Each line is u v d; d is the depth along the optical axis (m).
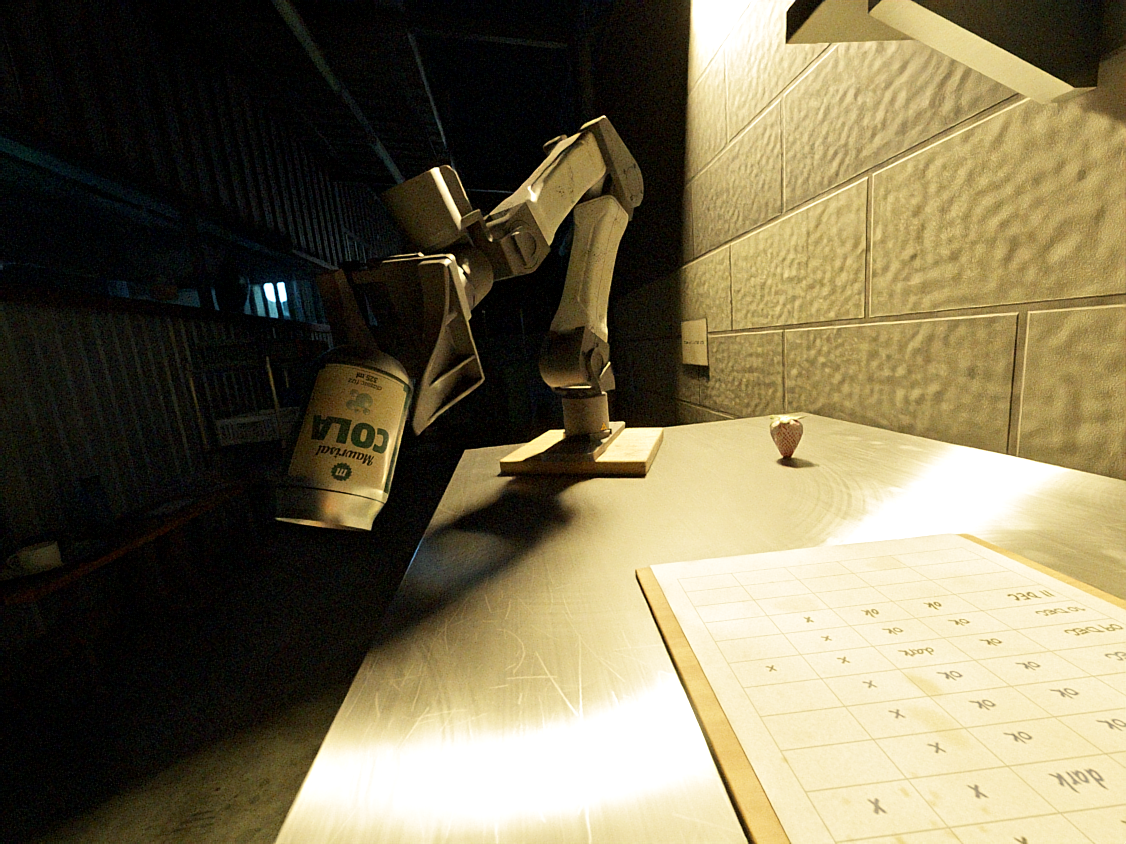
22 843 1.015
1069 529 0.303
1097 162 0.378
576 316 0.571
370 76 3.249
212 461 2.525
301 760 1.162
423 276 0.314
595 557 0.326
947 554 0.277
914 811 0.136
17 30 1.808
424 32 2.612
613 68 1.743
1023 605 0.224
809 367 0.776
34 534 1.658
